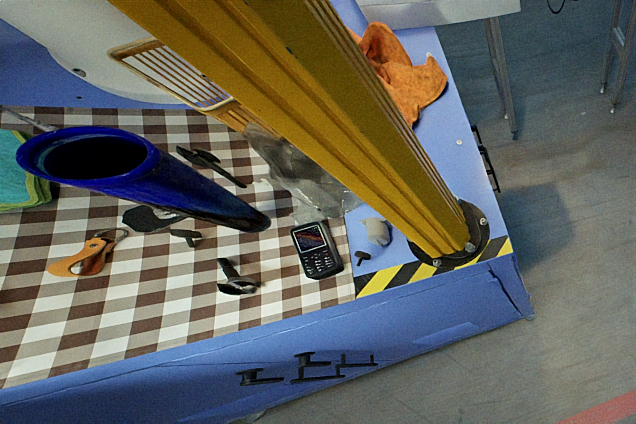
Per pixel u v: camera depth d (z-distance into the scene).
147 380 0.545
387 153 0.284
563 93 1.868
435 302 0.639
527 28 2.076
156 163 0.395
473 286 0.629
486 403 1.157
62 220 0.510
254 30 0.196
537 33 2.061
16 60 0.610
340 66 0.228
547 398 1.167
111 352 0.442
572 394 1.175
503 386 1.182
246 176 0.554
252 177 0.554
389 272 0.492
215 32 0.193
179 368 0.538
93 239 0.490
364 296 0.475
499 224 0.535
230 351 0.535
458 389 1.176
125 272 0.483
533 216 1.514
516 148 1.693
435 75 0.636
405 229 0.390
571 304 1.326
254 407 0.965
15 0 0.517
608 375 1.206
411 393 1.169
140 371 0.508
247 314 0.461
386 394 1.168
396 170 0.300
